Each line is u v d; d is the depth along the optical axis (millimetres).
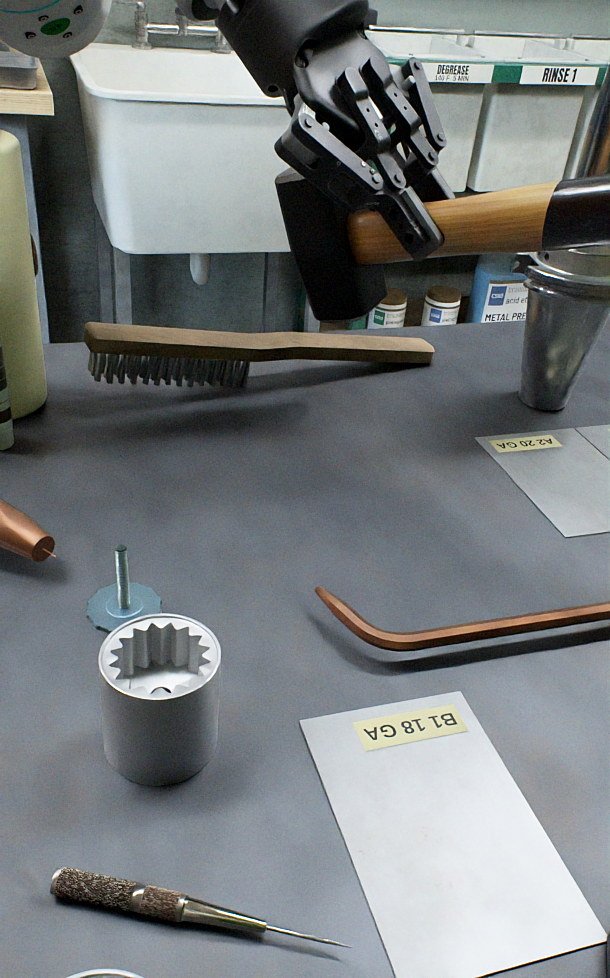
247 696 395
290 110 482
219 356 616
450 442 604
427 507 535
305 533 502
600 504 551
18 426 575
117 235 1917
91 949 298
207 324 2692
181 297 2618
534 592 474
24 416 586
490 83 2106
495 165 2195
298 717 387
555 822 354
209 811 344
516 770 373
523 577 484
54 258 2445
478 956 305
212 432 590
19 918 305
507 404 659
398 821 346
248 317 2719
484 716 397
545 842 344
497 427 628
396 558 489
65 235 2419
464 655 429
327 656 420
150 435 580
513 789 364
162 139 1803
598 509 546
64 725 374
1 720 374
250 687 400
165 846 331
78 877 308
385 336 749
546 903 323
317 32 466
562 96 2147
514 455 594
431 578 477
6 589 442
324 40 480
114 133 1776
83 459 548
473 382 687
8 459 541
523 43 2371
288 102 482
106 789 349
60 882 307
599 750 387
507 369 712
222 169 1876
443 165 2154
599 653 438
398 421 624
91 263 2483
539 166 2233
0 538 444
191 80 2205
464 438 611
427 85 534
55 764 357
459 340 754
